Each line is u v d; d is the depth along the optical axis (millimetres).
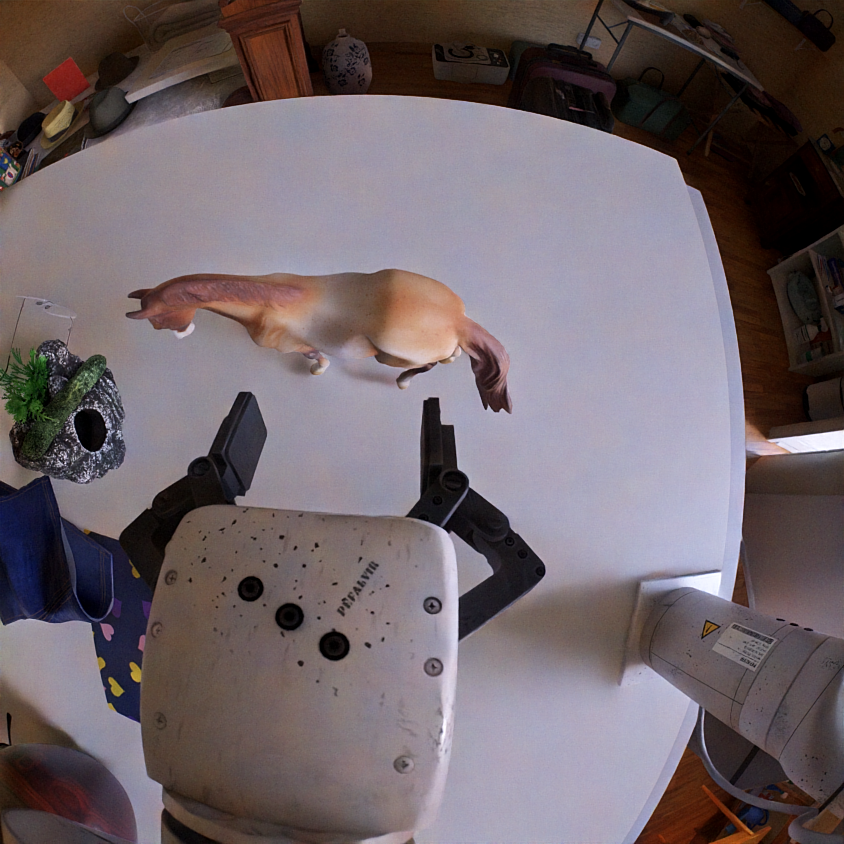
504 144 342
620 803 249
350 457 292
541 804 251
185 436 287
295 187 323
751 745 536
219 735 62
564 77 900
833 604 676
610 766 259
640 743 264
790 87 861
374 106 343
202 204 317
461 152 337
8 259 302
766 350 1332
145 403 289
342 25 1258
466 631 105
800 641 126
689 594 260
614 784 255
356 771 62
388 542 110
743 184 1498
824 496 714
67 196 317
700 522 298
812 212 978
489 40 1361
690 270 333
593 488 298
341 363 301
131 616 260
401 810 56
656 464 303
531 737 265
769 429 1279
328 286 183
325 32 1294
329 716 71
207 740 60
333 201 322
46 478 270
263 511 115
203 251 310
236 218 316
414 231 320
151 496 279
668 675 223
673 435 307
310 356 254
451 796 251
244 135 332
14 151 607
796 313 1299
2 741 184
